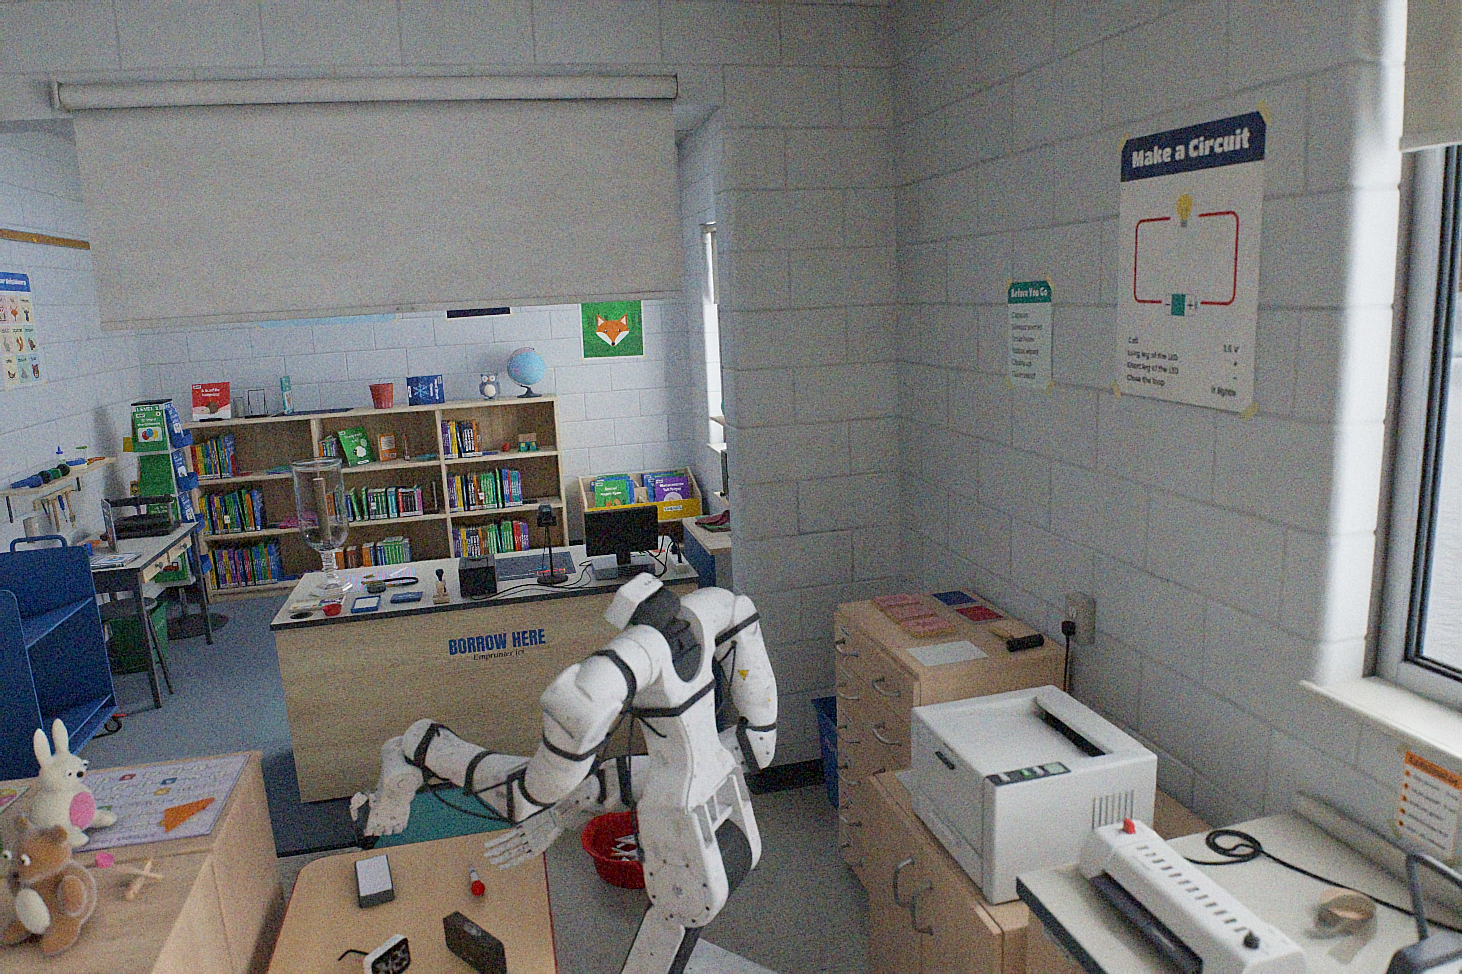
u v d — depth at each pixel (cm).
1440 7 142.2
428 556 683.8
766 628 347.7
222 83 268.9
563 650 373.1
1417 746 149.0
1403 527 164.8
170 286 280.2
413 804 259.1
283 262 286.9
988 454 284.2
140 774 199.3
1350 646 170.3
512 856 202.3
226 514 623.5
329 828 345.2
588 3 295.9
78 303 529.3
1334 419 162.5
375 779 363.6
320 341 643.7
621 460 709.1
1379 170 154.1
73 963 139.3
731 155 315.2
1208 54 182.1
